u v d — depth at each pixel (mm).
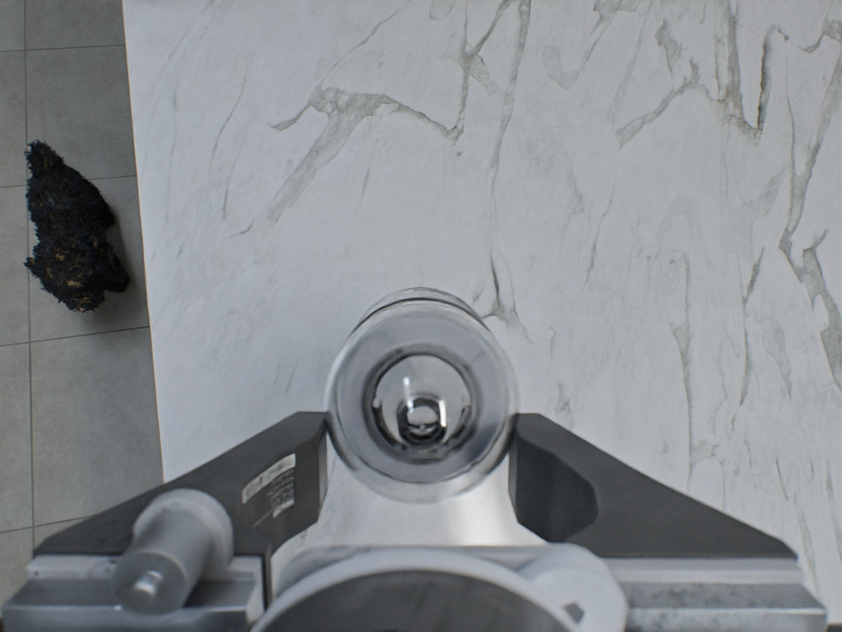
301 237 377
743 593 110
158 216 368
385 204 392
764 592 110
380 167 400
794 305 413
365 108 412
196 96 396
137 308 1120
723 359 393
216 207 375
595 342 383
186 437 332
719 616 105
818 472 378
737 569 113
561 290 391
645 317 394
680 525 127
